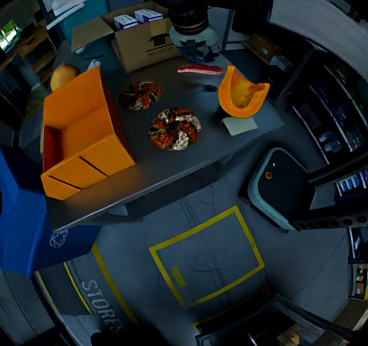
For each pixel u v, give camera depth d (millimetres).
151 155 328
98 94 327
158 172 316
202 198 1173
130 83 397
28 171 449
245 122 355
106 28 277
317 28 65
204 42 215
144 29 295
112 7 1098
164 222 1118
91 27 297
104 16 356
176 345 742
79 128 348
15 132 1421
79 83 267
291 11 66
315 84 996
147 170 317
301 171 964
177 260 1029
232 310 871
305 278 903
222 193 1184
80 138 338
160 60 423
